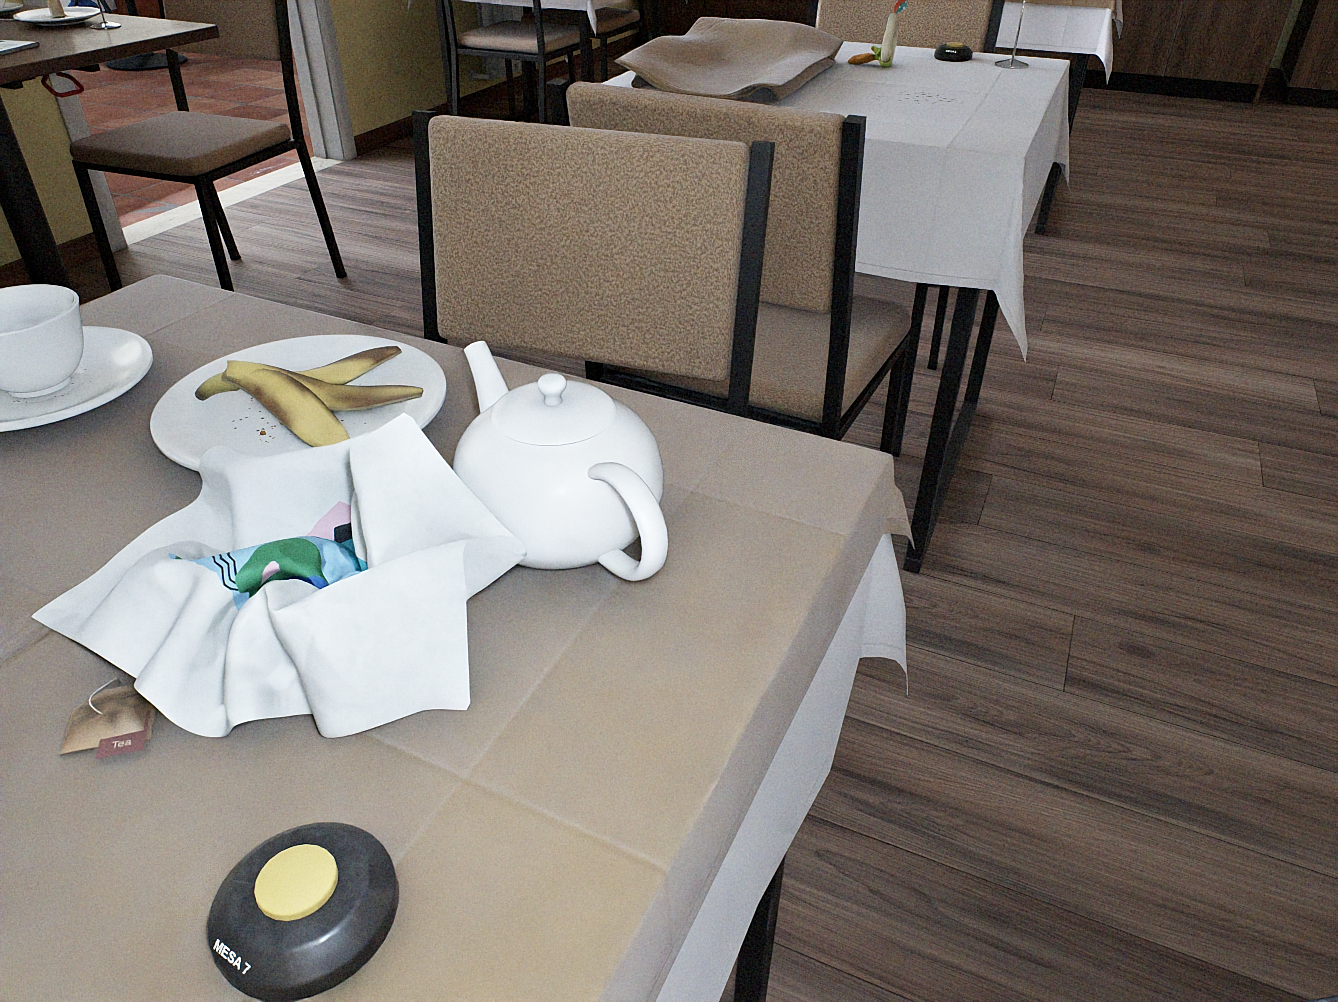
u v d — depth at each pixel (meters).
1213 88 4.729
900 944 1.148
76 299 0.685
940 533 1.817
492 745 0.444
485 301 1.085
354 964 0.350
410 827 0.407
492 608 0.521
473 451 0.519
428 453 0.447
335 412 0.672
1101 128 4.286
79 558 0.554
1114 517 1.863
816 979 1.112
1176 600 1.663
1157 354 2.443
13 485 0.615
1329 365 2.398
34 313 0.712
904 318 1.536
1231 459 2.037
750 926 0.940
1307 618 1.628
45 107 2.689
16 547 0.562
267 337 0.794
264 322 0.818
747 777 0.478
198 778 0.427
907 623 1.611
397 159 3.822
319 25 3.517
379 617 0.430
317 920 0.349
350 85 3.734
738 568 0.551
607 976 0.356
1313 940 1.155
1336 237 3.155
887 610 0.733
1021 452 2.055
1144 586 1.694
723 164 0.944
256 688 0.439
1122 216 3.313
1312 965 1.130
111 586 0.532
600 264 1.025
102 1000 0.347
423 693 0.455
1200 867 1.235
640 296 1.026
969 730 1.421
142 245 3.028
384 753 0.439
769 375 1.366
